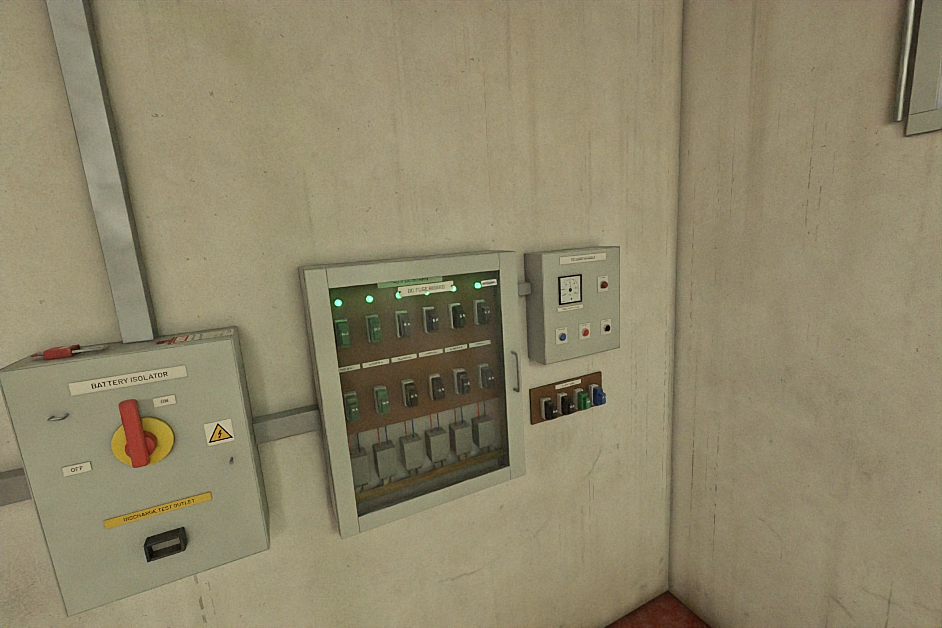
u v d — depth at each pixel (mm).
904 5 1092
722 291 1641
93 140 901
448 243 1341
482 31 1292
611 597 1933
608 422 1766
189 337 990
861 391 1287
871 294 1233
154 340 991
